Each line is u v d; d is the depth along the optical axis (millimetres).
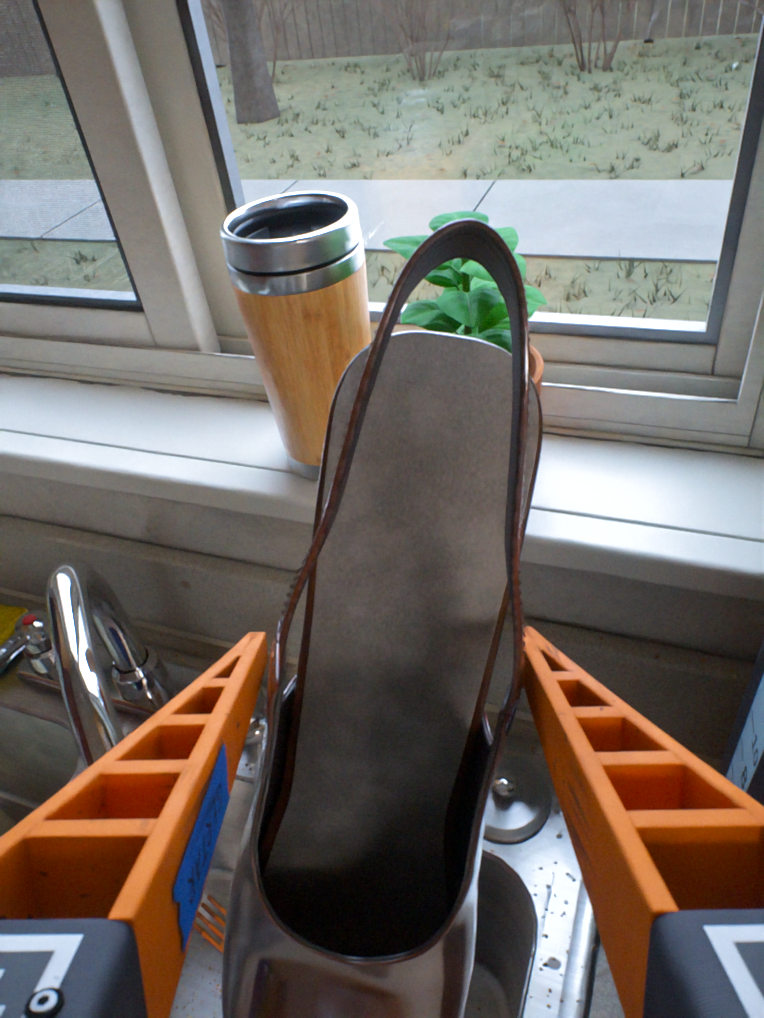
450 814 212
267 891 228
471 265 396
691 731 545
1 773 783
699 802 111
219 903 699
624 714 129
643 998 87
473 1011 611
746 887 101
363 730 200
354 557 186
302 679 197
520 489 132
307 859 225
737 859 100
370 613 189
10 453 606
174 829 101
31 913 102
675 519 460
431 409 181
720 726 530
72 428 622
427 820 213
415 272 131
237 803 620
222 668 154
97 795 115
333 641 191
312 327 443
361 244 444
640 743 125
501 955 596
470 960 204
